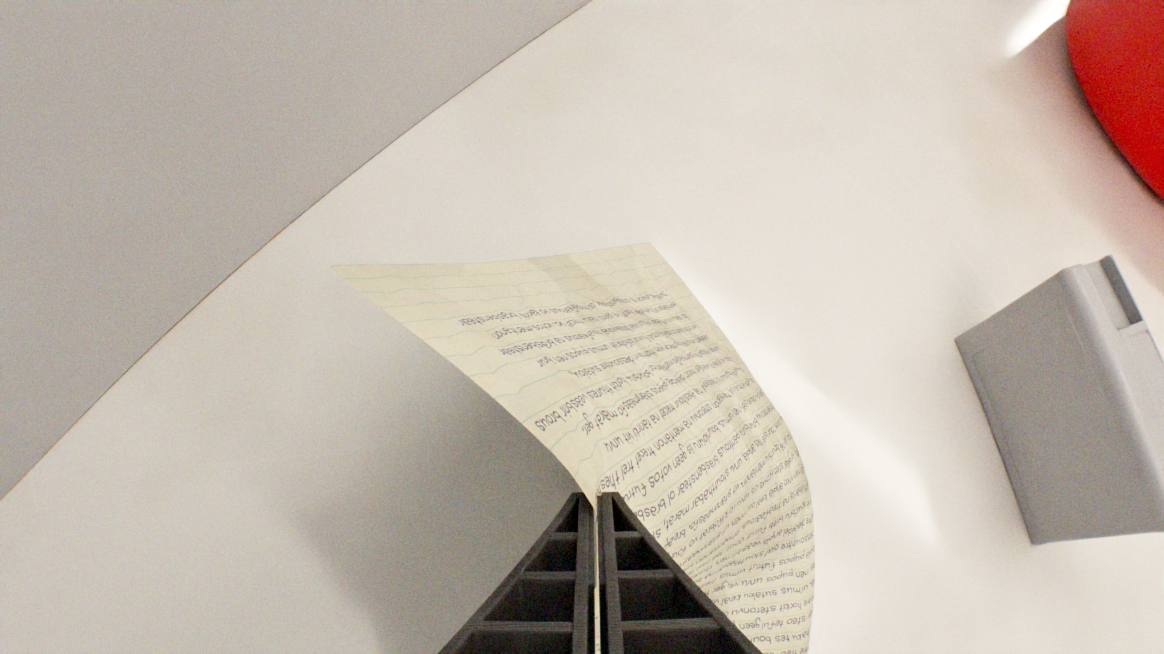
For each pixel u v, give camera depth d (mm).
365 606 273
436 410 312
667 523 176
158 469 290
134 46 200
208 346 318
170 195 264
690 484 187
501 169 370
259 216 324
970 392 328
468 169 369
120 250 258
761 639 253
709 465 200
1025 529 298
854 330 340
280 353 319
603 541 119
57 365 262
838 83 413
